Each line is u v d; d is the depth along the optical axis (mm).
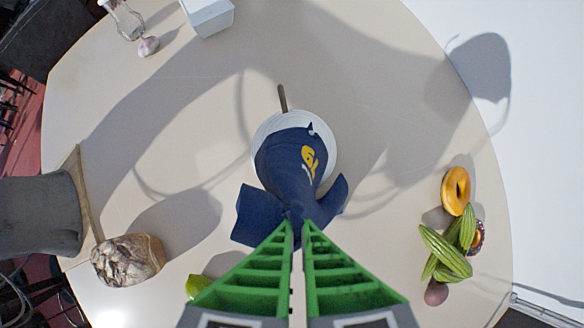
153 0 425
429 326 301
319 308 61
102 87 370
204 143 356
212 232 332
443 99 394
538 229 230
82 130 349
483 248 337
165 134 356
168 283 309
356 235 340
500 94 298
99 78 374
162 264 287
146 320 285
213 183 346
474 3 231
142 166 344
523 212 291
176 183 343
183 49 389
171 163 348
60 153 335
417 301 316
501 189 365
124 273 219
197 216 335
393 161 363
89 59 386
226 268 322
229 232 333
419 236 342
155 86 372
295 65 387
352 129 370
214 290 61
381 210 348
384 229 343
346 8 425
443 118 385
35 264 773
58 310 717
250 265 81
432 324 302
